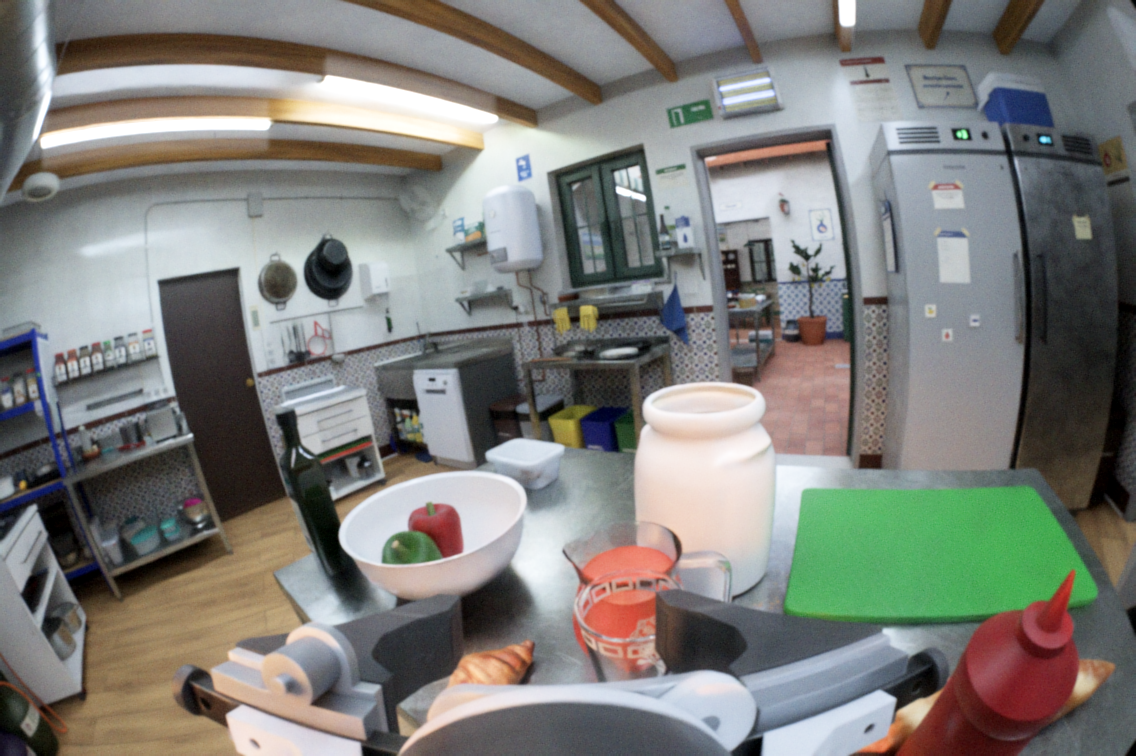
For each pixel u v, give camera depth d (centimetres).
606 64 216.9
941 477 50.7
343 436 279.8
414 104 235.8
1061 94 65.5
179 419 217.0
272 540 224.3
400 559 46.9
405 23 144.5
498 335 351.3
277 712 5.2
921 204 114.5
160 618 127.6
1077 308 73.7
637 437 231.3
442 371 299.9
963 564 30.3
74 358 141.4
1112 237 50.8
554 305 287.9
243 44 109.1
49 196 95.7
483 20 156.0
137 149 138.8
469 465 317.3
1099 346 66.8
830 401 343.8
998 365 106.1
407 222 389.8
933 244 115.7
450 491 64.9
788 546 48.4
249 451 272.5
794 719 5.3
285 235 287.3
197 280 234.8
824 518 50.4
